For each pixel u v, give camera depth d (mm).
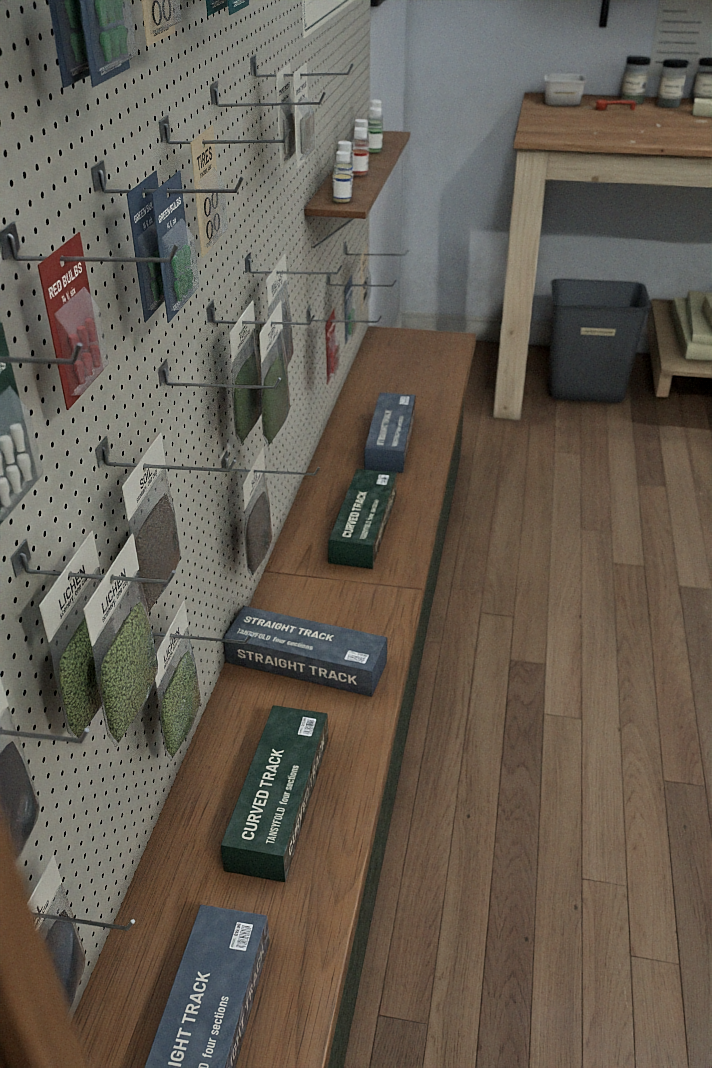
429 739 2117
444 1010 1631
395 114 3162
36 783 1034
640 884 1823
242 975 1181
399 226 3527
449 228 3555
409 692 2067
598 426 3224
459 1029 1605
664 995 1649
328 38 1990
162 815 1447
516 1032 1600
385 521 2022
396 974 1682
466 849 1888
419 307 3754
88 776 1169
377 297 3194
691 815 1950
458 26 3168
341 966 1253
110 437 1128
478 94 3275
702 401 3360
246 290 1605
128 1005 1213
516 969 1688
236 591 1740
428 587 2293
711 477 2966
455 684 2253
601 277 3553
